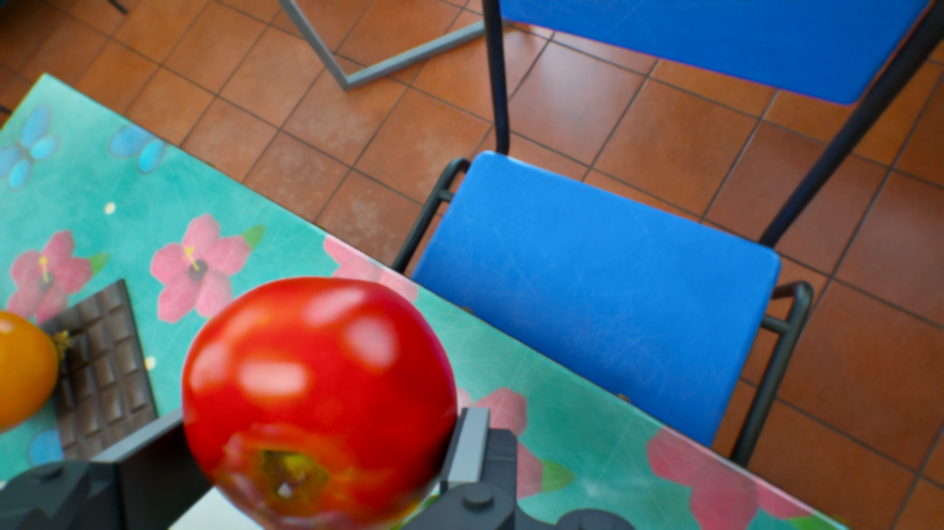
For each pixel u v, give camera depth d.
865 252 0.936
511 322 0.573
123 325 0.336
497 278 0.590
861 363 0.891
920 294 0.899
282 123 1.318
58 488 0.087
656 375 0.525
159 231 0.356
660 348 0.531
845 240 0.949
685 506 0.242
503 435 0.117
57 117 0.410
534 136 1.148
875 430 0.861
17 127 0.418
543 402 0.269
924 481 0.828
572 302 0.564
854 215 0.957
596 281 0.564
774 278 0.526
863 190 0.964
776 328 0.543
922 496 0.823
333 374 0.096
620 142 1.099
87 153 0.392
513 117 1.172
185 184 0.362
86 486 0.093
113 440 0.315
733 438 0.906
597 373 0.539
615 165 1.088
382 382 0.100
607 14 0.424
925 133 0.966
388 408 0.101
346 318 0.101
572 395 0.267
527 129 1.156
